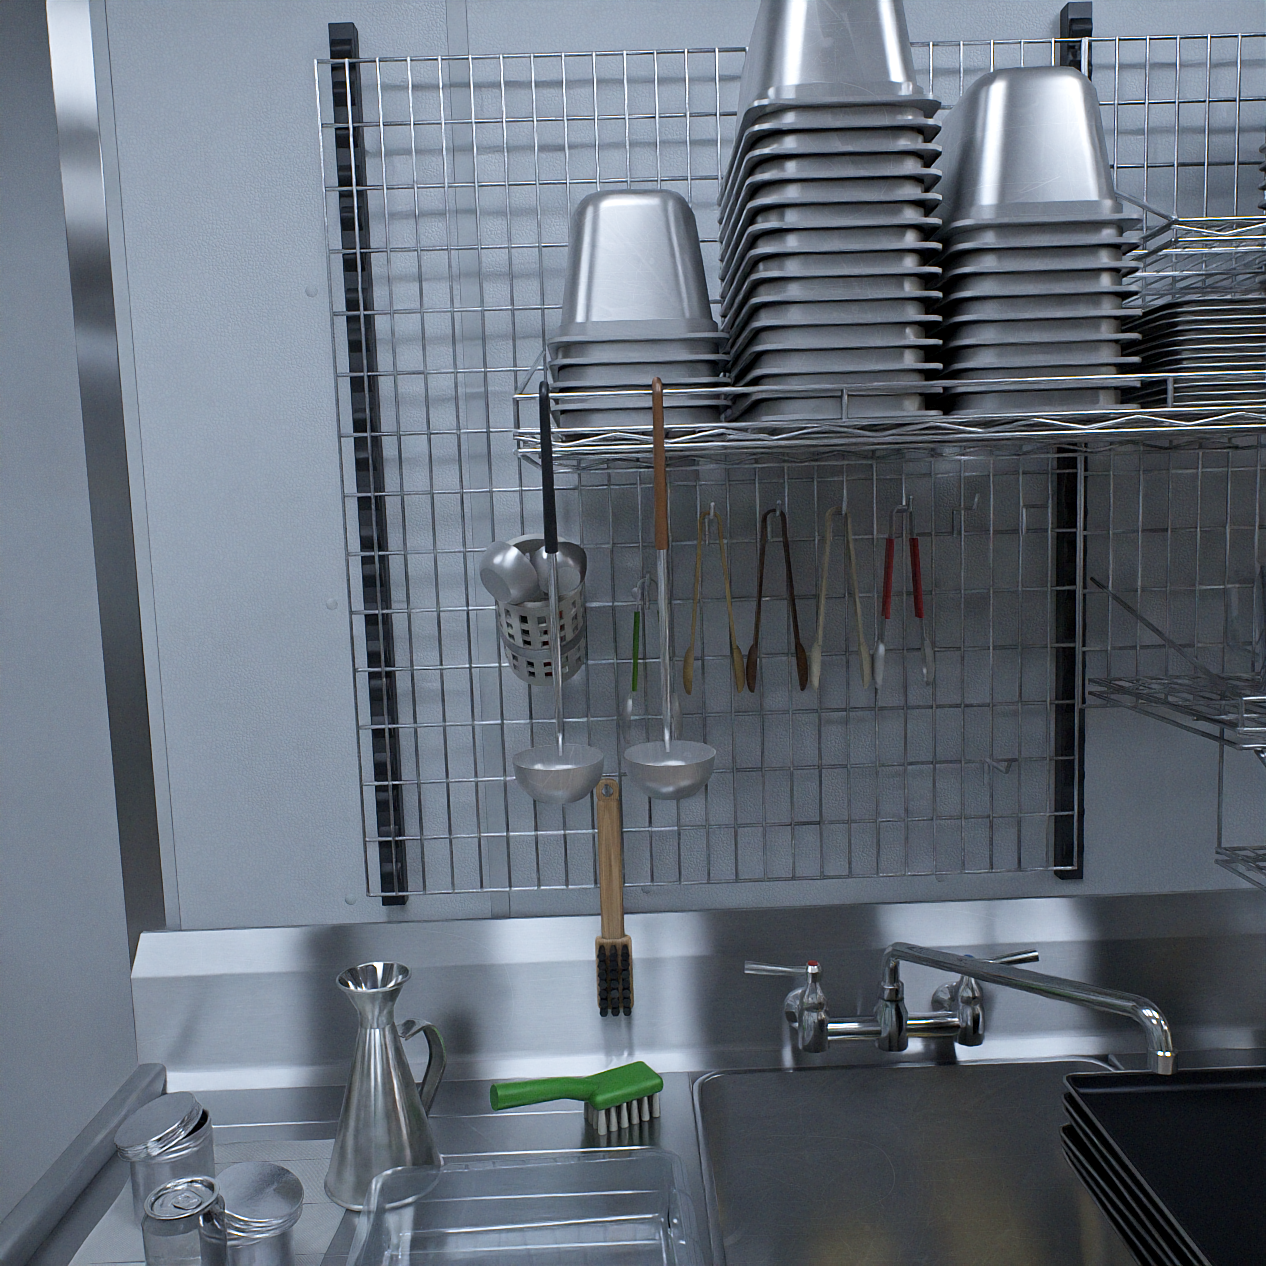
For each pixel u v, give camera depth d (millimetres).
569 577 1175
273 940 1488
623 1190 1205
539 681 1344
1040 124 993
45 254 1891
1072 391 1006
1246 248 1075
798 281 987
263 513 1451
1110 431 990
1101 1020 1490
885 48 975
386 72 1394
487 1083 1449
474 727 1442
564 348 1052
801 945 1477
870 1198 1475
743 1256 1480
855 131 973
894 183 979
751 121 1001
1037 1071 1461
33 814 1996
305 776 1490
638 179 1375
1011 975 1187
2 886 2010
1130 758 1507
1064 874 1494
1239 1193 1025
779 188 982
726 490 1415
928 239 1036
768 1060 1472
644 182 1414
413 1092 1232
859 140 974
